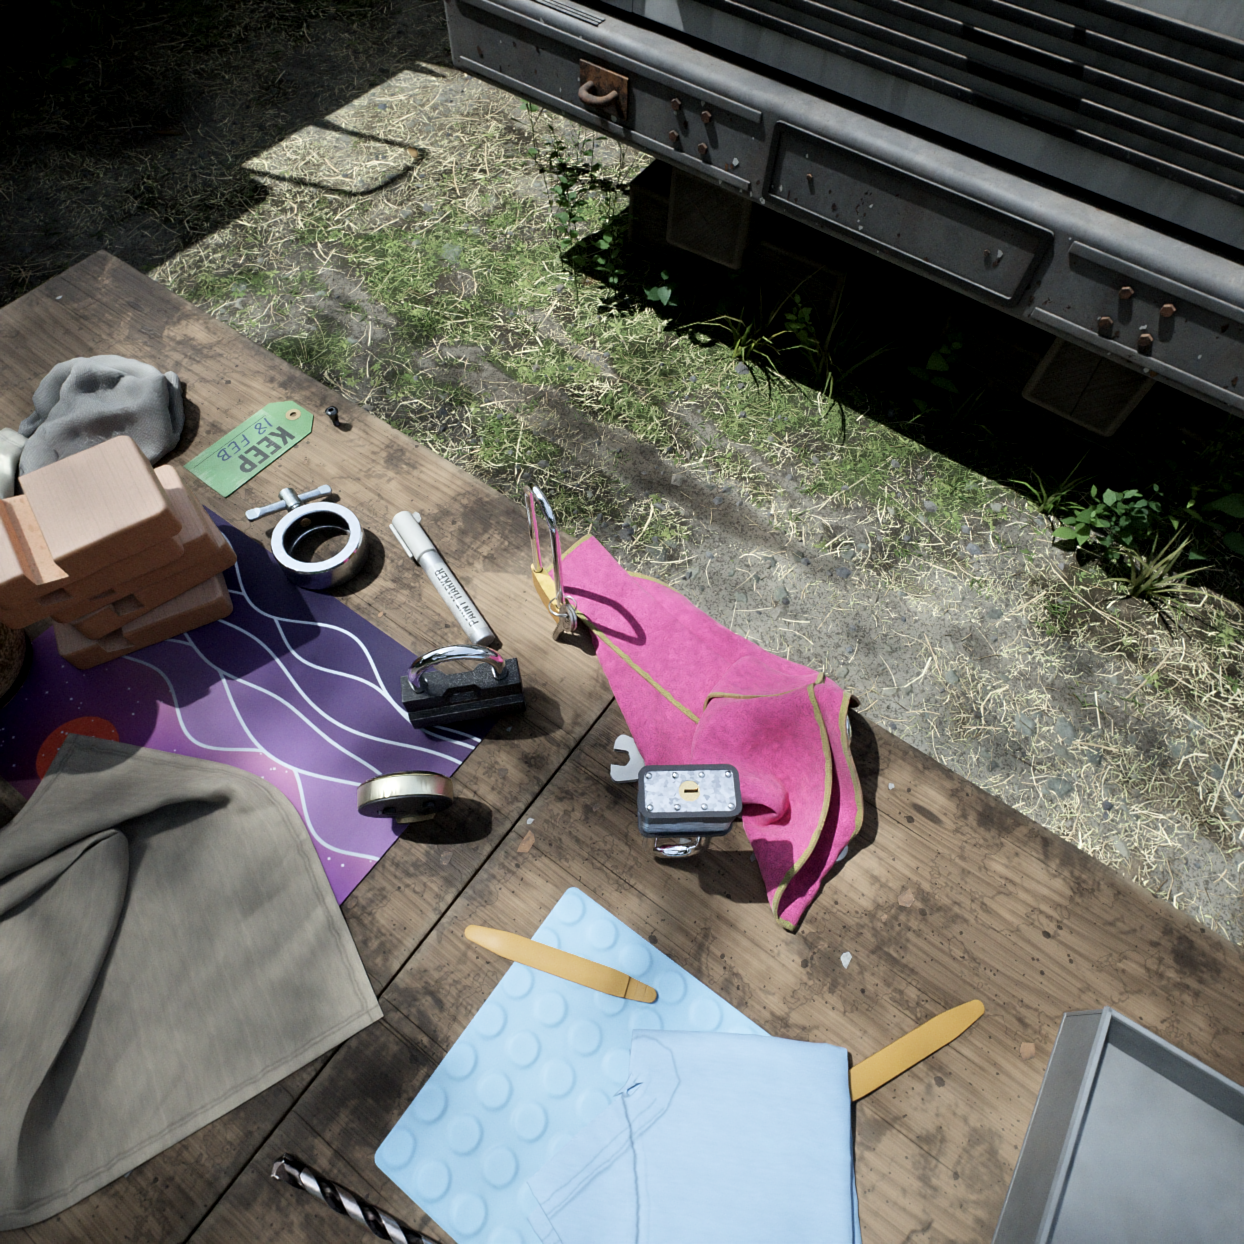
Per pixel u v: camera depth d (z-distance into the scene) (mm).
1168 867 1388
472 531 654
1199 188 1181
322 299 2025
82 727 558
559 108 1689
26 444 639
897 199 1409
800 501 1758
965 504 1770
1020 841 543
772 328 2030
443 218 2204
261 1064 462
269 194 2229
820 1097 450
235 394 719
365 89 2508
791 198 1528
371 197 2239
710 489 1766
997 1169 450
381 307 2018
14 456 651
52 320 757
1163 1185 447
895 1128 458
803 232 1914
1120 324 1340
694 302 2069
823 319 1973
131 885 506
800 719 515
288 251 2112
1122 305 1316
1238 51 1051
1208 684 1569
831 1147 441
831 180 1456
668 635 604
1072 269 1322
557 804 544
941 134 1380
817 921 513
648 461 1799
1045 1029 486
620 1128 445
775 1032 480
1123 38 1119
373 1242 424
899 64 1299
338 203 2220
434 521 657
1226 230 1208
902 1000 491
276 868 515
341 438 698
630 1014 479
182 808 531
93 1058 460
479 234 2175
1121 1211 440
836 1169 437
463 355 1945
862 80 1358
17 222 2132
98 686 574
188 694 573
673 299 1985
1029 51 1183
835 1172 436
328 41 2642
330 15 2726
